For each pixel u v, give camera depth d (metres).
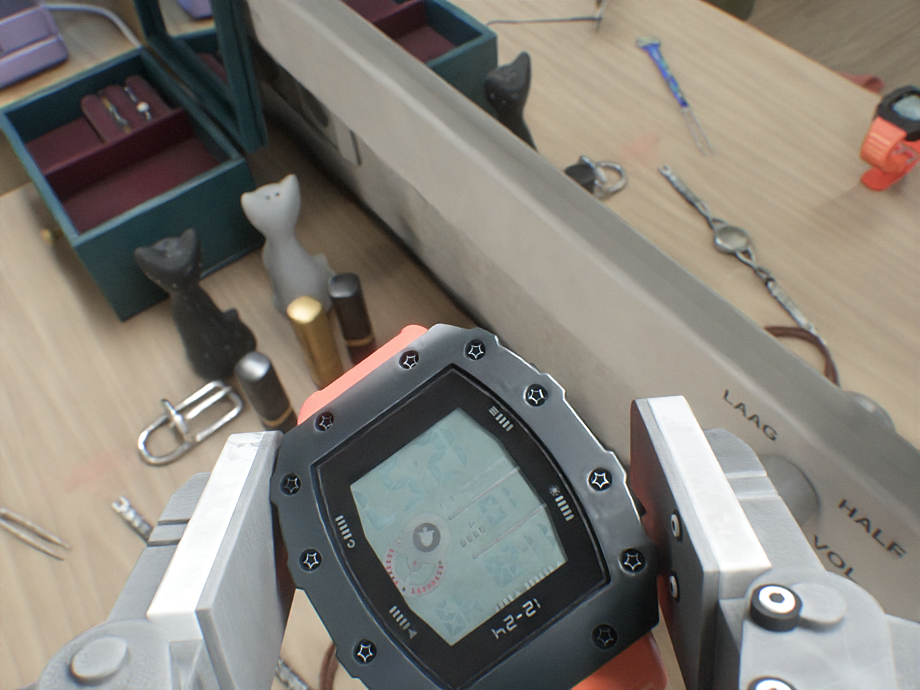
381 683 0.095
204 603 0.081
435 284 0.582
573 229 0.310
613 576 0.094
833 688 0.064
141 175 0.601
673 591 0.092
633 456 0.114
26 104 0.618
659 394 0.315
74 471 0.509
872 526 0.246
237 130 0.559
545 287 0.350
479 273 0.526
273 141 0.692
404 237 0.614
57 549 0.477
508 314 0.522
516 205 0.331
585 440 0.099
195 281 0.486
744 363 0.267
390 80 0.378
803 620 0.069
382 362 0.113
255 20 0.489
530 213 0.325
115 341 0.571
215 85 0.580
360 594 0.100
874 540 0.249
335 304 0.484
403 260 0.596
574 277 0.323
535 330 0.499
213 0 0.468
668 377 0.302
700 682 0.086
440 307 0.566
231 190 0.563
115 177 0.602
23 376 0.558
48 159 0.622
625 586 0.094
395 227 0.619
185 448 0.508
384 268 0.593
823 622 0.068
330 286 0.483
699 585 0.081
